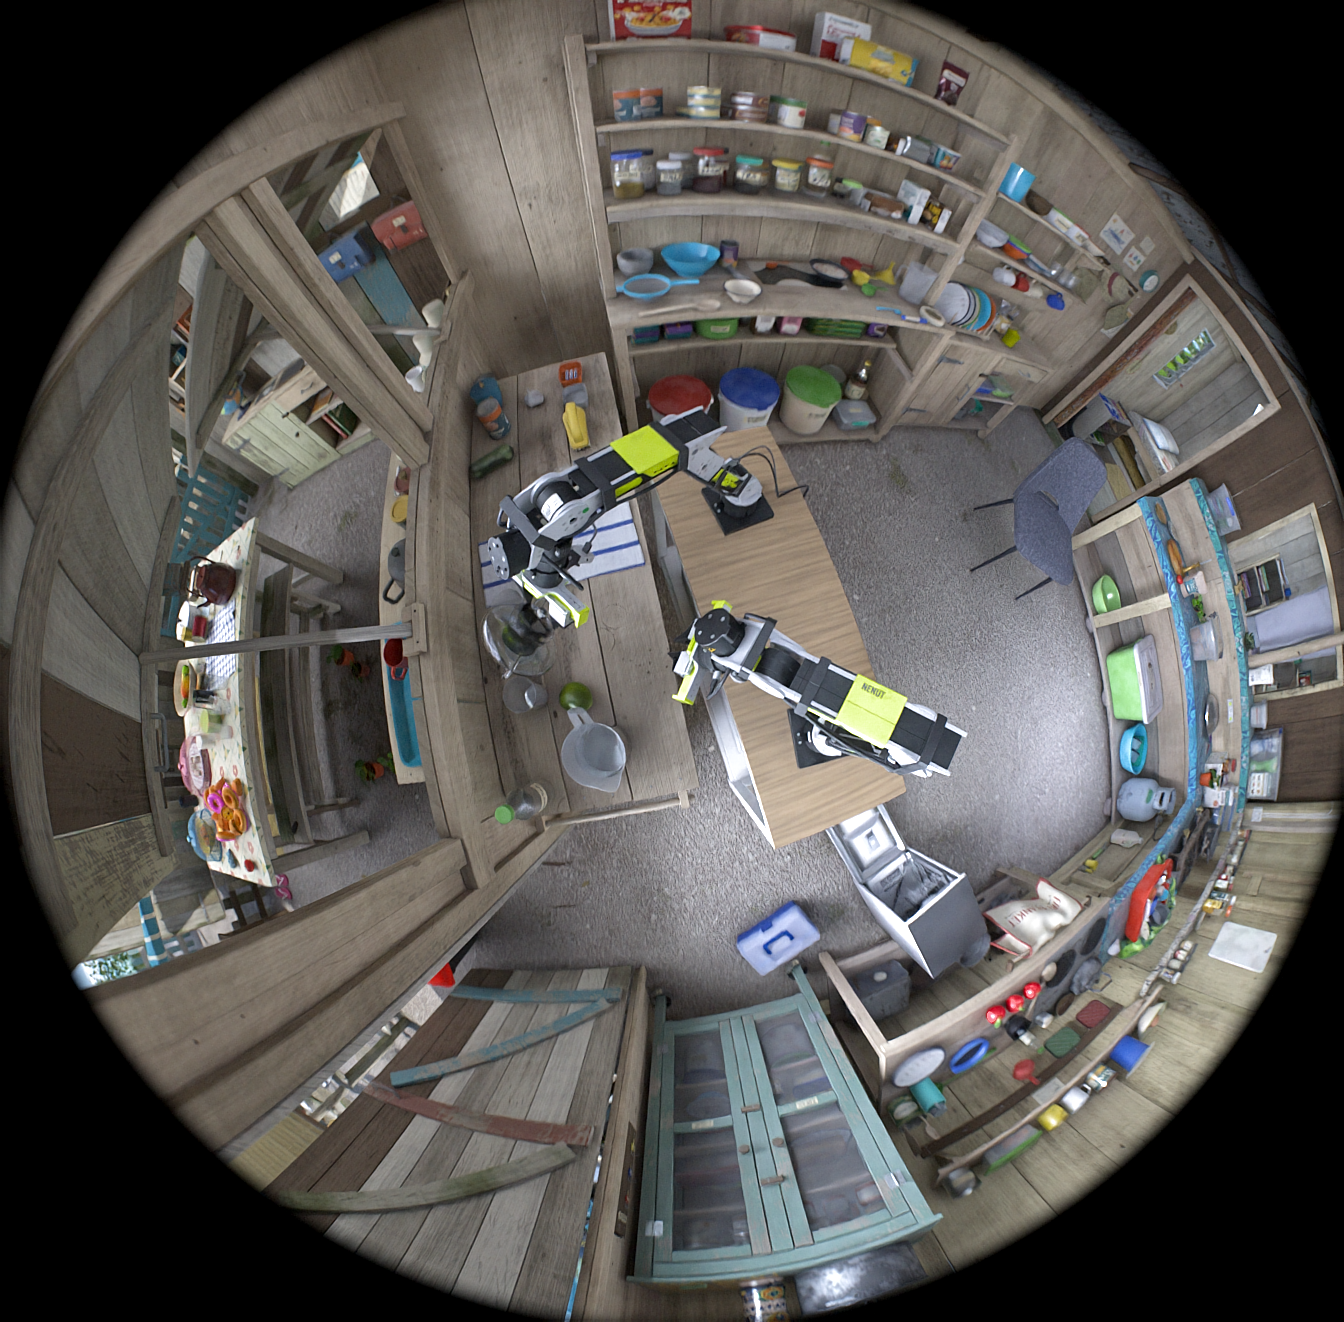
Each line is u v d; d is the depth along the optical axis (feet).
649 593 3.043
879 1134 1.283
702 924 5.066
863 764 2.790
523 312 3.869
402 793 5.377
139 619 0.804
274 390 3.917
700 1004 4.782
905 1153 1.192
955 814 5.269
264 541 3.901
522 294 3.567
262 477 6.343
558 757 2.859
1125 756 4.782
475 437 3.332
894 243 3.058
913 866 4.806
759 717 2.860
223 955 0.324
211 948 0.320
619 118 1.164
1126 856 3.778
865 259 3.461
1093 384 4.600
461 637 2.736
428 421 2.330
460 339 2.830
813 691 1.602
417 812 5.329
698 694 5.651
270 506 6.442
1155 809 3.648
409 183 1.284
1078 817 5.094
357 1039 0.585
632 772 2.821
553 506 1.492
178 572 1.211
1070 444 3.491
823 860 5.216
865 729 1.473
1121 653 4.918
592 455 1.599
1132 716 4.593
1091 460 3.436
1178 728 3.669
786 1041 3.214
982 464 6.398
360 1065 2.586
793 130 1.251
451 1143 1.113
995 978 3.542
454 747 2.128
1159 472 5.200
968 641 5.756
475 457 3.287
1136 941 1.762
